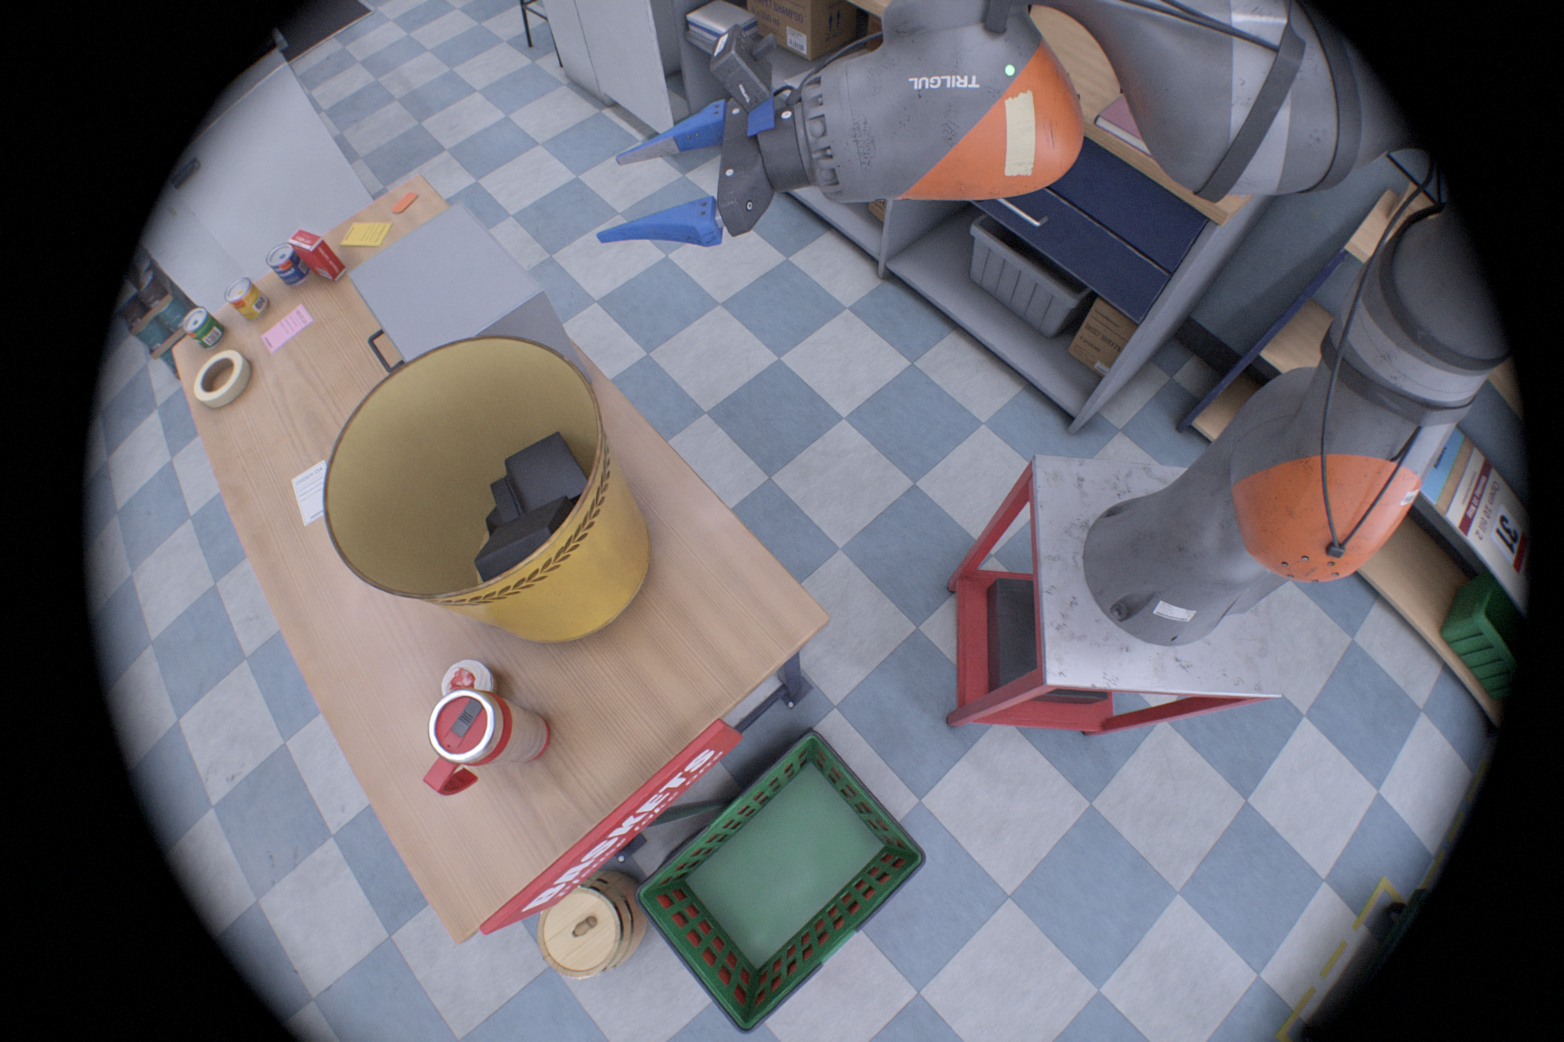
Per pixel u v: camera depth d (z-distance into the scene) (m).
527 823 0.769
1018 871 1.426
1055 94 0.397
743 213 0.462
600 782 0.790
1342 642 1.620
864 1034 1.295
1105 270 1.395
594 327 2.045
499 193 2.313
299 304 1.111
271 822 1.451
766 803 1.343
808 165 0.465
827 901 1.276
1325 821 1.440
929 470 1.833
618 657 0.852
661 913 1.102
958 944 1.367
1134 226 1.263
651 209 2.256
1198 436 1.875
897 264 2.033
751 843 1.321
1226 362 1.920
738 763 1.527
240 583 1.706
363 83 2.689
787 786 1.366
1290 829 1.438
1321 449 0.470
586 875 0.601
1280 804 1.463
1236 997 1.291
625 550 0.783
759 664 0.847
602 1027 1.298
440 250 0.857
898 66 0.405
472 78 2.642
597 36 2.128
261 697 1.578
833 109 0.426
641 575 0.882
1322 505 0.525
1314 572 0.574
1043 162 0.425
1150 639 0.902
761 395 1.937
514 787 0.786
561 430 0.839
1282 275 1.596
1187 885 1.400
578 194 2.297
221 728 1.541
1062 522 0.988
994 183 0.441
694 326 2.042
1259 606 0.931
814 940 1.145
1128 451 1.855
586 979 1.338
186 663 1.609
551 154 2.396
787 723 1.563
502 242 2.207
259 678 1.598
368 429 0.669
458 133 2.476
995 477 1.823
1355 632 1.630
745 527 0.925
